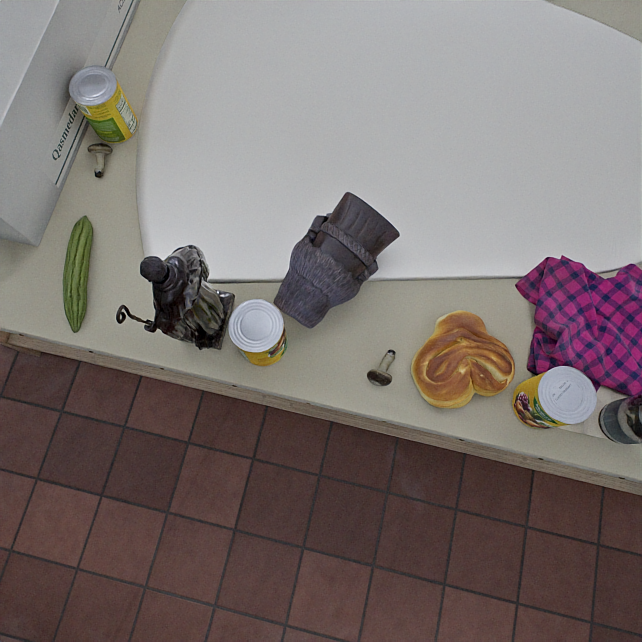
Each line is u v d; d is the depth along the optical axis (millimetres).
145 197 875
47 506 1565
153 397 1651
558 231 851
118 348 811
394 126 909
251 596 1492
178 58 953
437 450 1596
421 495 1561
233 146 902
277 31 968
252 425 1623
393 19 973
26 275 846
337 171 886
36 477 1589
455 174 882
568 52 947
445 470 1580
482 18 971
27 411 1643
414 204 868
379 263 842
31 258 854
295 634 1464
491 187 874
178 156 898
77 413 1640
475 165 886
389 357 784
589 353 777
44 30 763
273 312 718
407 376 793
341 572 1506
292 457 1596
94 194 885
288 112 920
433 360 753
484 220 858
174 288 596
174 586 1501
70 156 888
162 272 564
